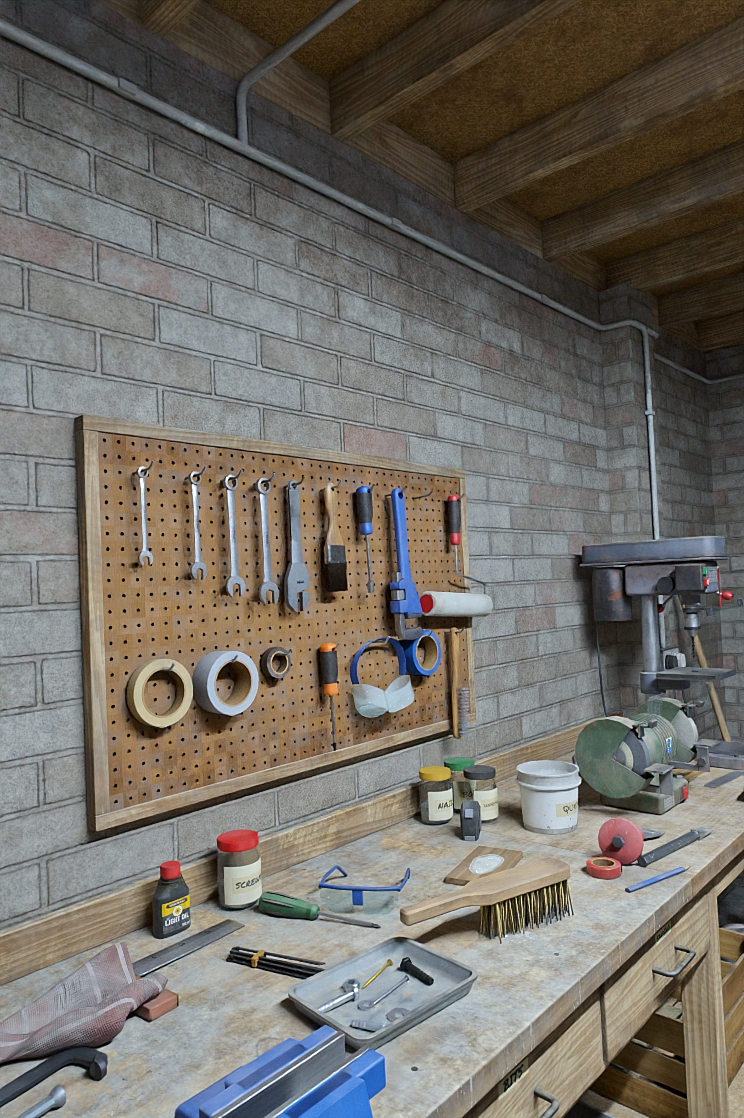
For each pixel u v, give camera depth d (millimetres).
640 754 1594
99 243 1231
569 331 2455
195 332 1362
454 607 1751
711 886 1485
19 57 1149
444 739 1844
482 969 1027
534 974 1008
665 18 1516
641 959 1222
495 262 2139
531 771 1666
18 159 1139
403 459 1784
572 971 1012
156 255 1310
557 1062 1011
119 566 1198
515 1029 887
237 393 1426
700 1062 1488
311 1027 909
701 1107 1487
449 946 1096
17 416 1117
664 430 3025
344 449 1636
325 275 1621
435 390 1894
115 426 1202
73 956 1115
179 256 1345
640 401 2600
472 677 1894
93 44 1242
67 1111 779
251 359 1456
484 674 1987
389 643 1672
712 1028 1472
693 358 3325
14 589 1101
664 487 2992
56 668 1141
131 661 1205
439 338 1918
